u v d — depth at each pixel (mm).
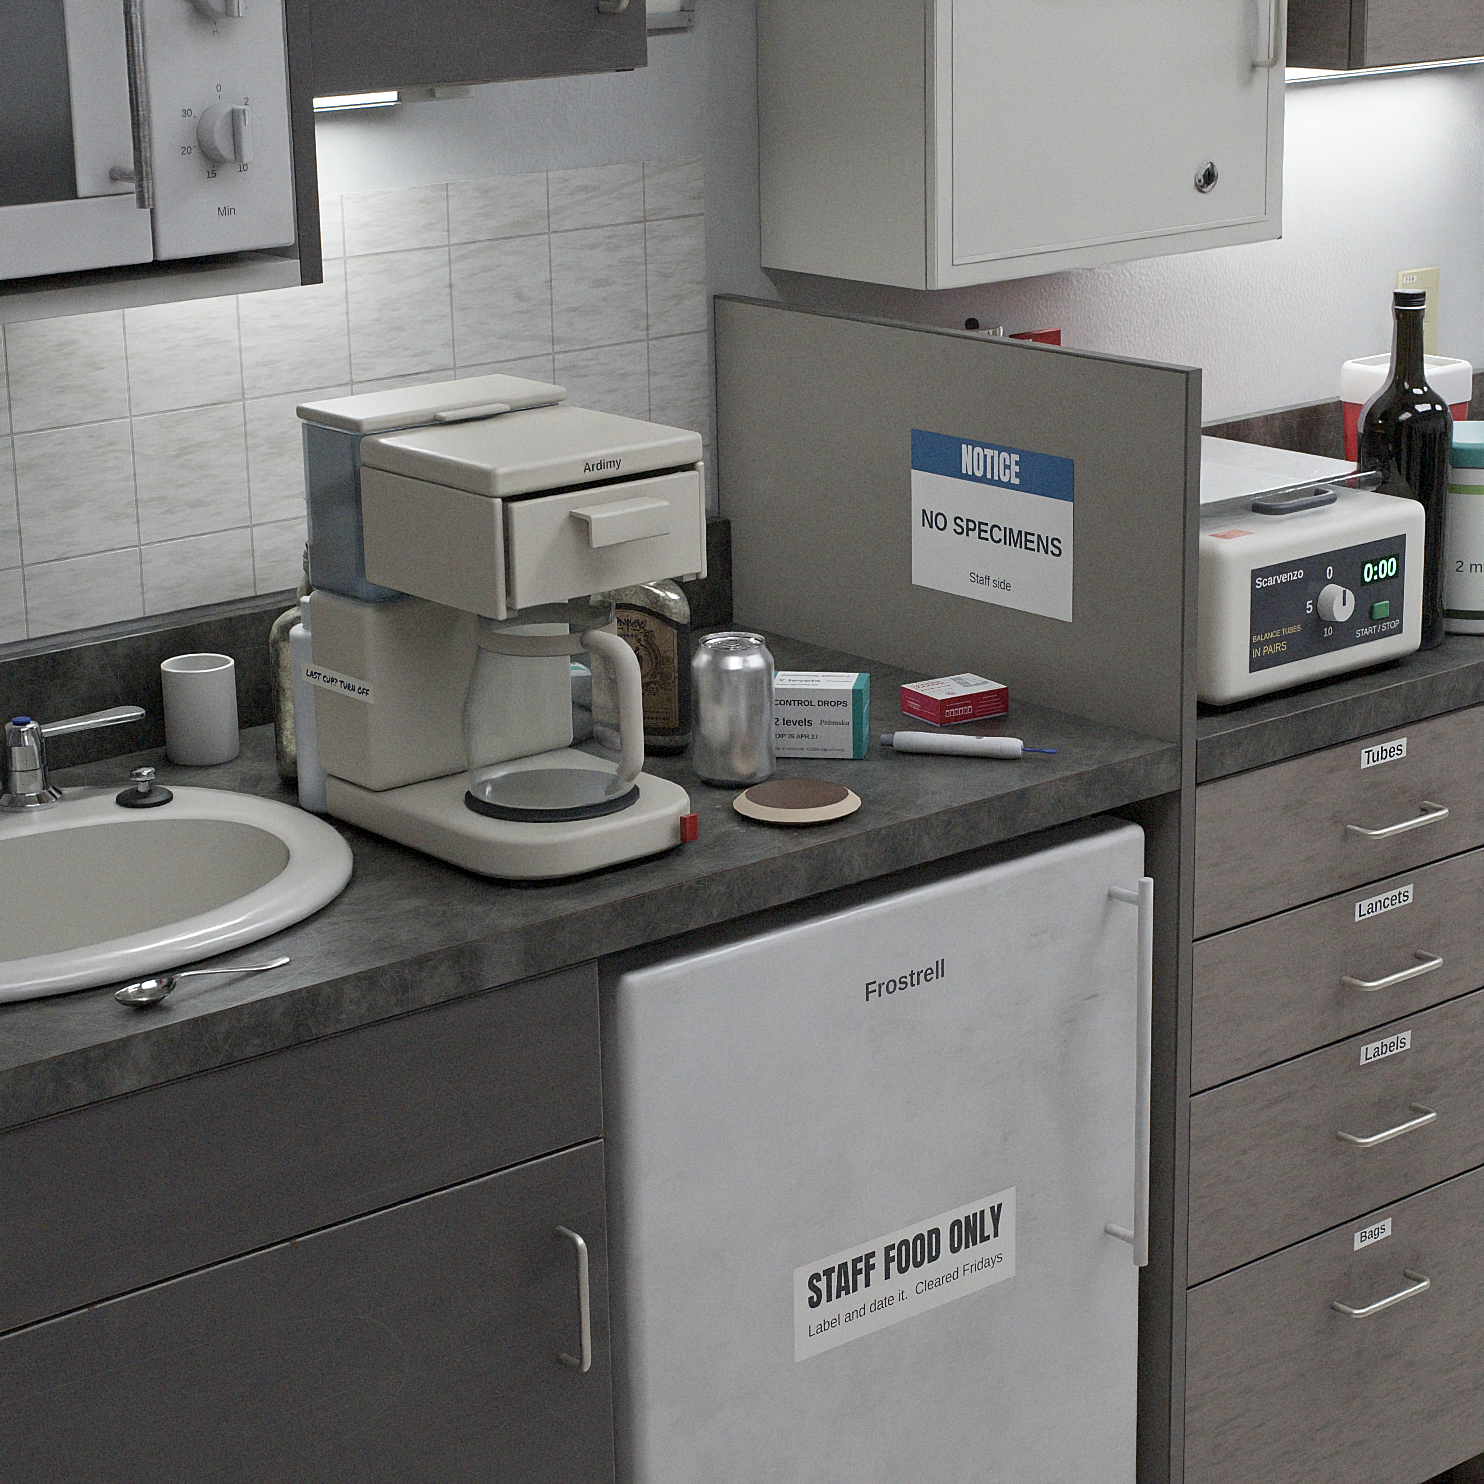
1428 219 3780
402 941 2345
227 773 2753
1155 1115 2890
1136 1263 2829
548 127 2984
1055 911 2735
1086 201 3090
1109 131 3091
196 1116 2231
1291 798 2890
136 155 2231
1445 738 3011
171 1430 2269
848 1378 2689
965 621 2957
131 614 2806
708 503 3183
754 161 3142
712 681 2656
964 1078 2706
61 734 2769
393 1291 2367
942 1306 2743
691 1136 2527
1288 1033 2952
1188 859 2814
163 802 2607
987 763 2736
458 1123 2374
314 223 2404
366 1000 2296
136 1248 2221
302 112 2380
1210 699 2850
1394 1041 3052
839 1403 2688
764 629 3178
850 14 3008
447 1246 2390
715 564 3184
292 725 2691
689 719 2771
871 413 3001
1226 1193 2941
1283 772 2876
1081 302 3454
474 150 2939
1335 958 2973
